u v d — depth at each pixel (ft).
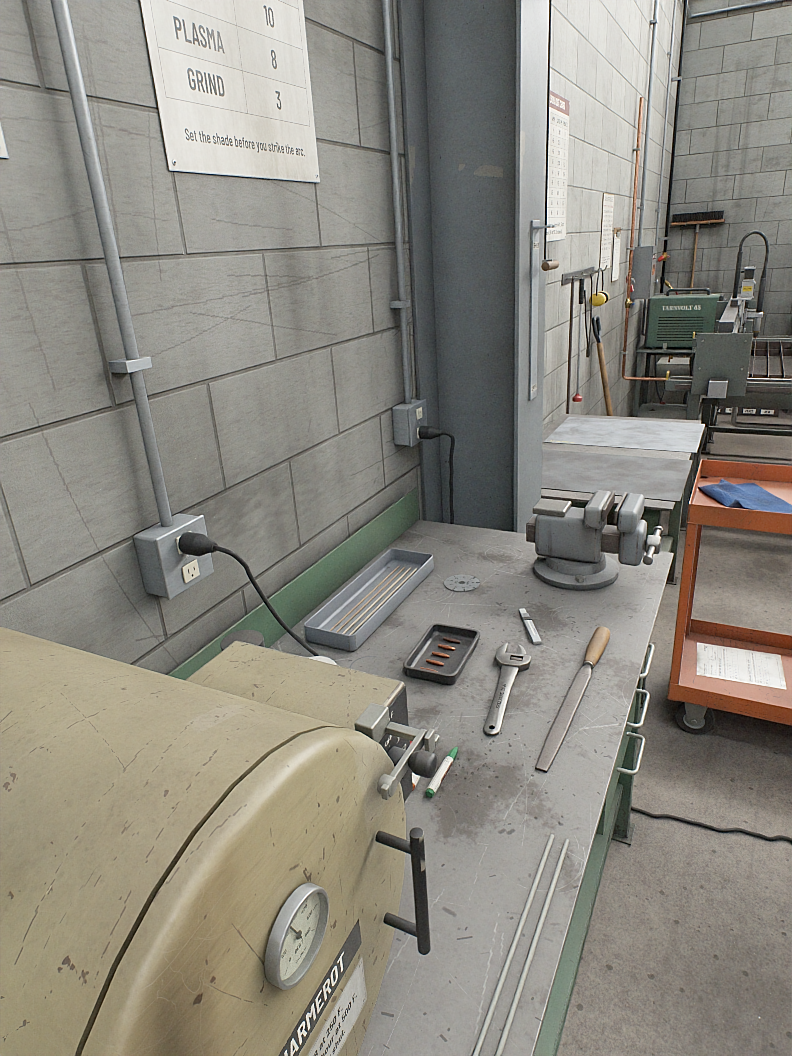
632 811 6.684
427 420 6.518
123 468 3.396
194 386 3.766
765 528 6.354
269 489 4.491
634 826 6.491
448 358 6.471
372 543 5.656
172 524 3.594
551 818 3.047
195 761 1.511
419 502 6.694
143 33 3.193
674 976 5.187
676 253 21.477
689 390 11.916
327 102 4.549
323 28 4.413
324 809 1.627
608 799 4.739
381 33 5.044
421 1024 2.275
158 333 3.492
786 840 6.264
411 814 3.117
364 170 5.062
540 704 3.794
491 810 3.110
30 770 1.535
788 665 7.870
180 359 3.649
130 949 1.199
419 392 6.301
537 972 2.413
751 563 11.400
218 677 2.544
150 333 3.445
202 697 1.846
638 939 5.474
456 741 3.554
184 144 3.479
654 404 19.649
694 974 5.192
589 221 11.681
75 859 1.339
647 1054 4.707
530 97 5.231
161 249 3.443
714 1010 4.945
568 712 3.664
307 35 4.276
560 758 3.393
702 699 7.279
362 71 4.879
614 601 4.801
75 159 2.960
